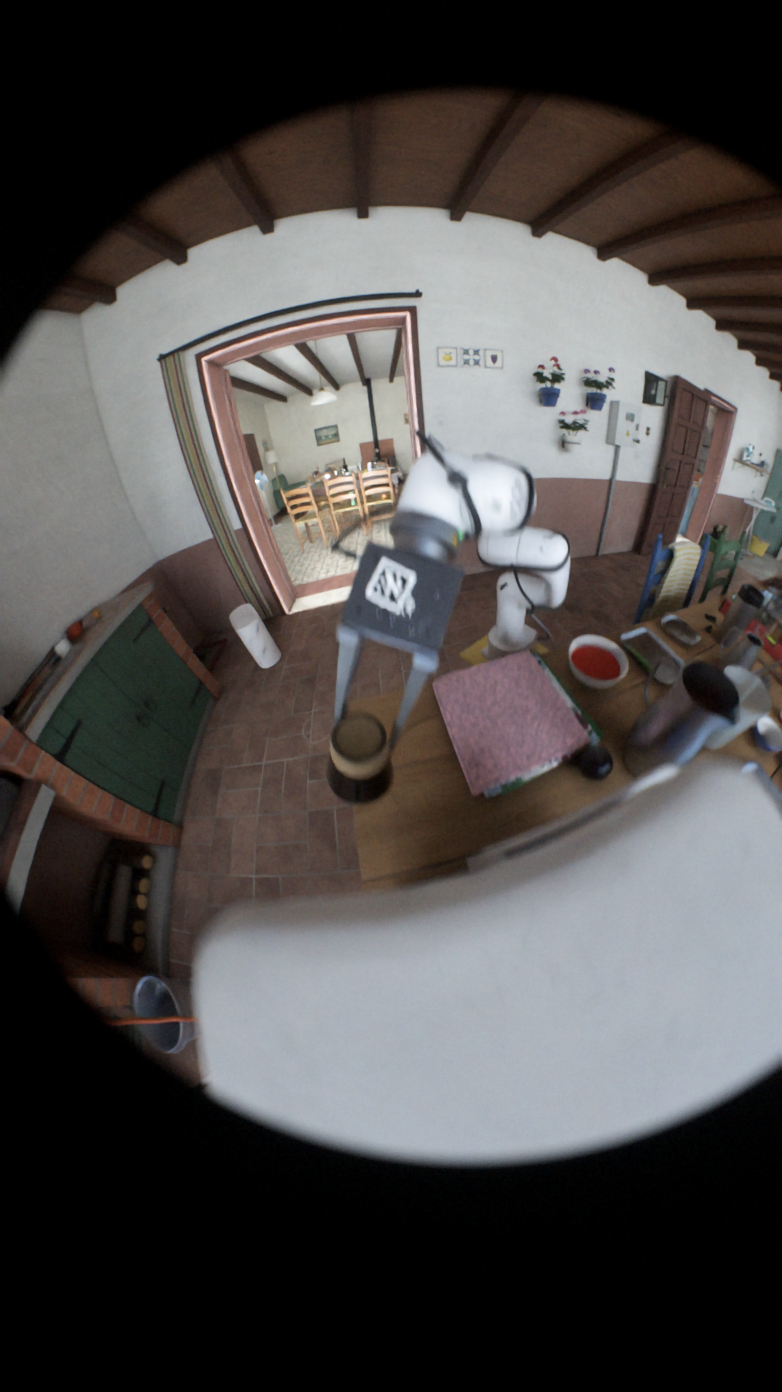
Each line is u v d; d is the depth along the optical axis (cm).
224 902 53.7
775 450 248.0
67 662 38.3
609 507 238.0
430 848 33.1
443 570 25.2
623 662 53.9
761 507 239.7
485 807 38.2
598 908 6.3
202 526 140.4
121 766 52.8
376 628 24.7
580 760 40.0
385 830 35.0
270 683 150.3
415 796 39.7
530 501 29.0
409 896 7.6
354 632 25.0
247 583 176.2
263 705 136.6
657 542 88.8
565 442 178.0
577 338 134.1
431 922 6.4
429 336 118.4
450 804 38.7
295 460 545.5
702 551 97.3
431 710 53.3
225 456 120.6
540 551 43.4
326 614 207.2
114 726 55.4
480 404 157.4
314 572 269.8
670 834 7.9
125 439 75.9
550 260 89.4
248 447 373.4
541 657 61.6
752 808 7.6
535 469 200.4
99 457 65.0
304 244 52.8
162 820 62.7
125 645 70.4
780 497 273.1
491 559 48.6
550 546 42.8
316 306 83.1
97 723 47.1
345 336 225.3
